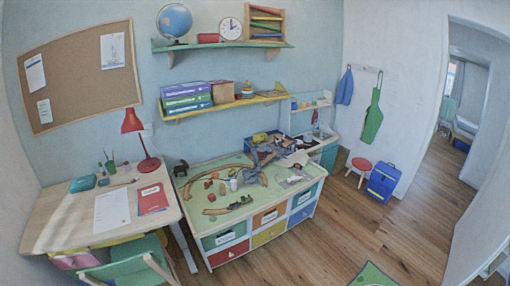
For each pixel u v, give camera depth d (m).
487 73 1.481
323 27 1.498
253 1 1.088
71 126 0.818
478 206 0.549
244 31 1.165
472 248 0.371
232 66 1.238
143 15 0.808
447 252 0.707
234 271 1.082
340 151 2.157
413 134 1.282
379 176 1.503
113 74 0.856
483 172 1.001
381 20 1.215
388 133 1.548
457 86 2.677
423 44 0.932
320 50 1.595
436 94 0.970
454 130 2.282
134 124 0.786
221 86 1.081
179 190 1.141
